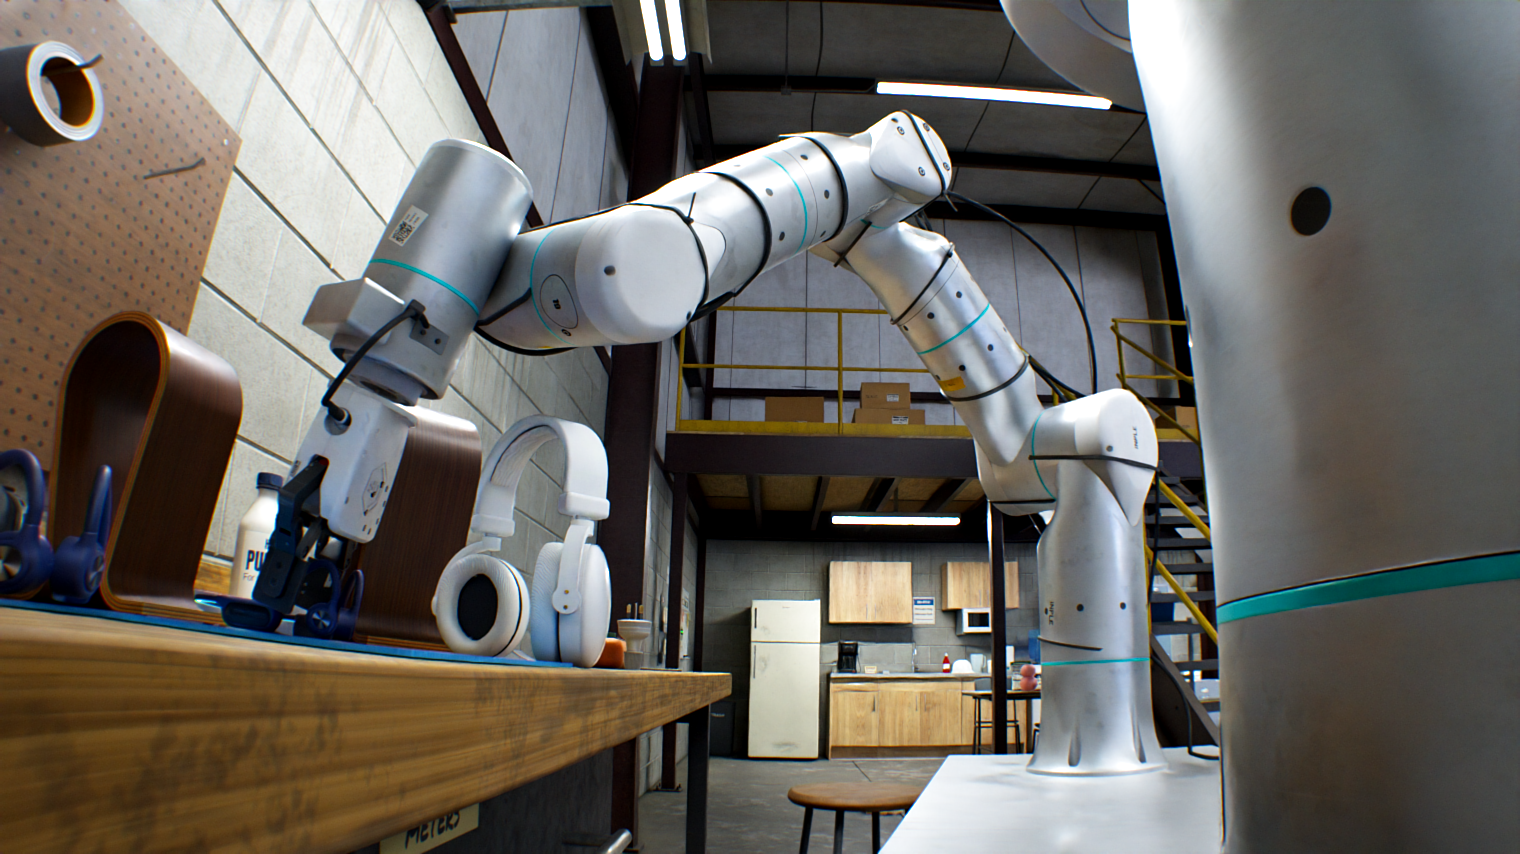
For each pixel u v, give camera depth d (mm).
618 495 4384
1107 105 8114
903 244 937
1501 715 83
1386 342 104
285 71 1351
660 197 659
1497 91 96
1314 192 118
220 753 119
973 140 9514
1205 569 4483
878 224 911
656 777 6362
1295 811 106
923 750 8553
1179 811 560
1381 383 104
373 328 567
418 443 770
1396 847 89
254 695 130
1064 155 9704
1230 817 127
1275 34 126
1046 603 913
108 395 627
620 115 5257
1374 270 107
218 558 1228
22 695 81
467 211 621
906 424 6828
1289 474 119
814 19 7461
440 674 220
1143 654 860
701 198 673
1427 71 103
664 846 3959
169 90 1015
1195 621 9437
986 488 1036
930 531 9779
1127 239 11187
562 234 630
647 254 604
